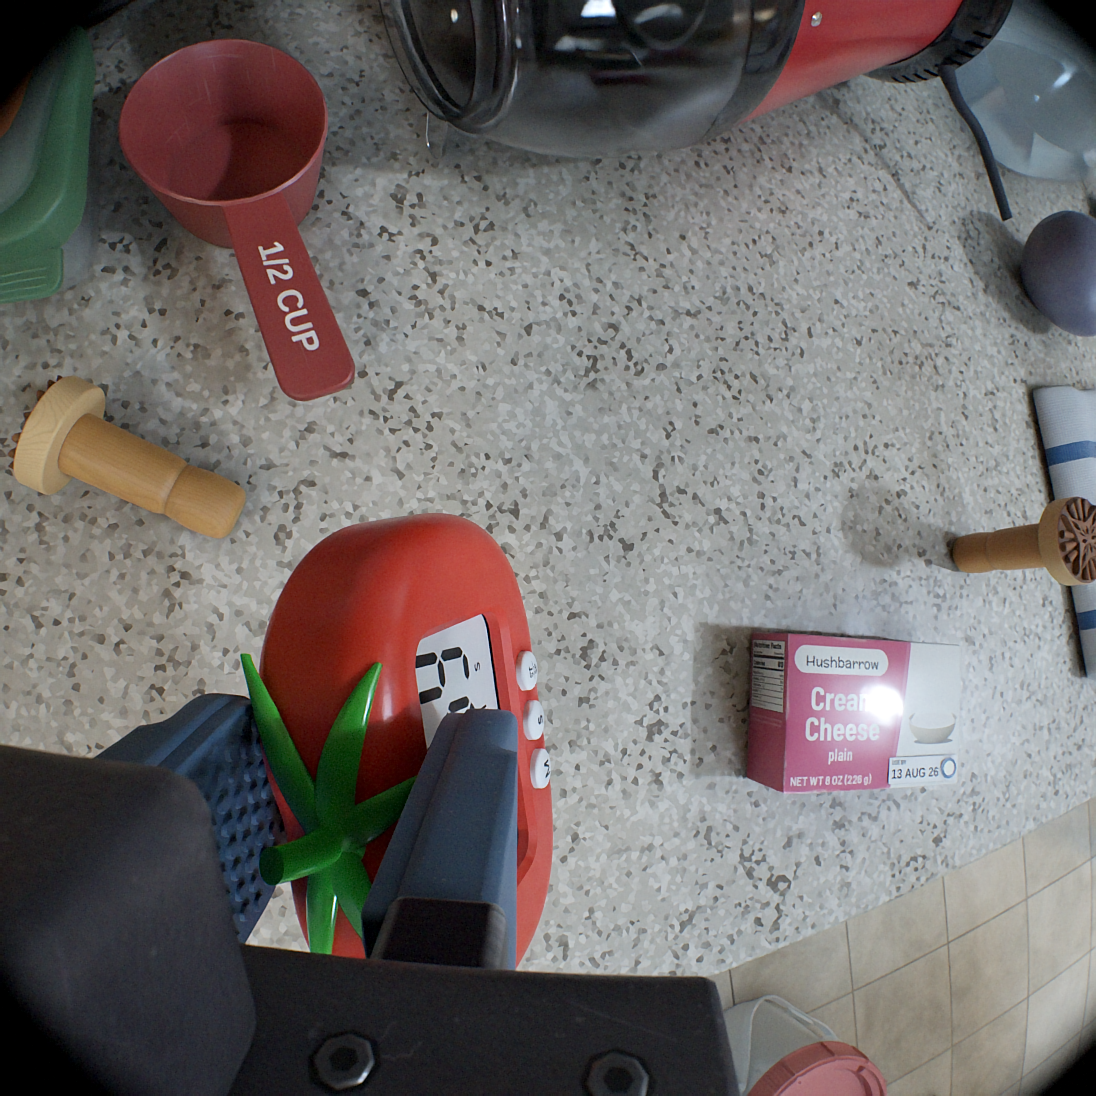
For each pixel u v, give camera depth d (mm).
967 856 307
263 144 239
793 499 297
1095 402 370
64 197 169
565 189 280
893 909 1355
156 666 211
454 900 57
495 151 272
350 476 239
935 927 1387
